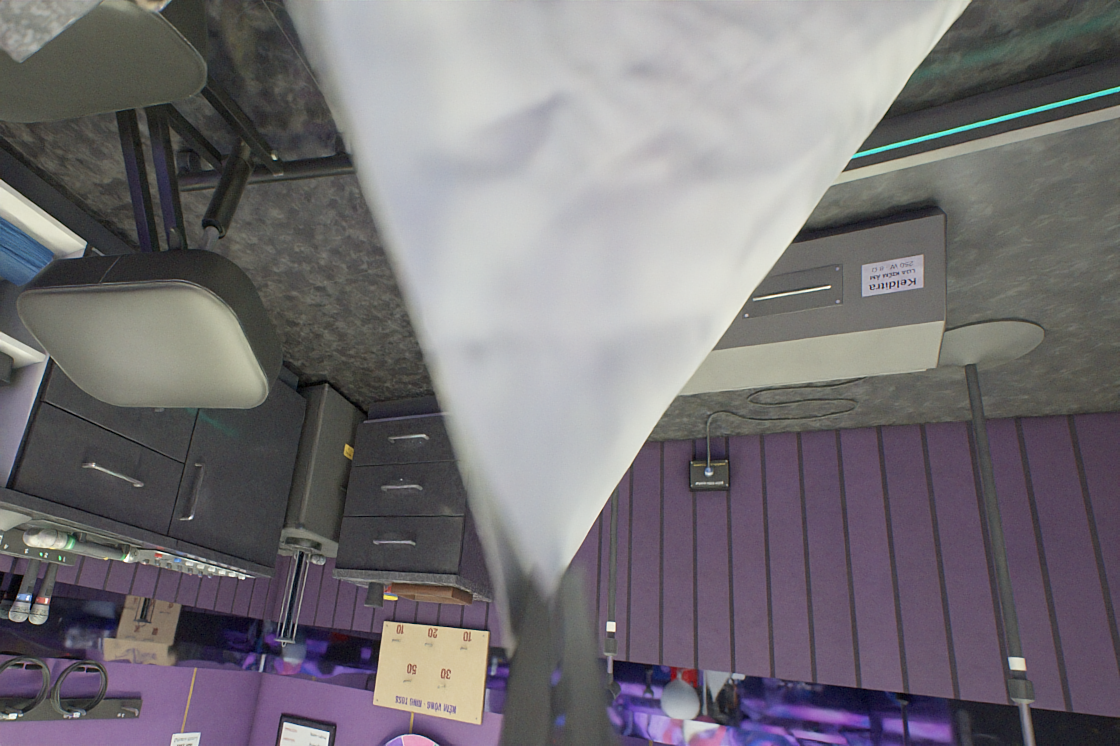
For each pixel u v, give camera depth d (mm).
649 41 127
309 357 2192
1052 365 1468
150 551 1782
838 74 126
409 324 1887
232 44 1071
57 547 1512
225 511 1909
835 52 126
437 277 89
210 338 873
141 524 1629
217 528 1877
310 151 1279
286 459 2186
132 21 639
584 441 107
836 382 1672
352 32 80
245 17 1021
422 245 87
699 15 128
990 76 954
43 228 1463
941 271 1042
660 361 115
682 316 116
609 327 111
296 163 1213
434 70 94
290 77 1118
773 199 123
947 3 138
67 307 883
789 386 1726
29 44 350
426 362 2111
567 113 118
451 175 94
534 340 103
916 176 1017
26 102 794
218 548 1879
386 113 84
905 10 131
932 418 1794
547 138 113
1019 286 1229
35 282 894
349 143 1199
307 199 1418
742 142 121
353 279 1698
